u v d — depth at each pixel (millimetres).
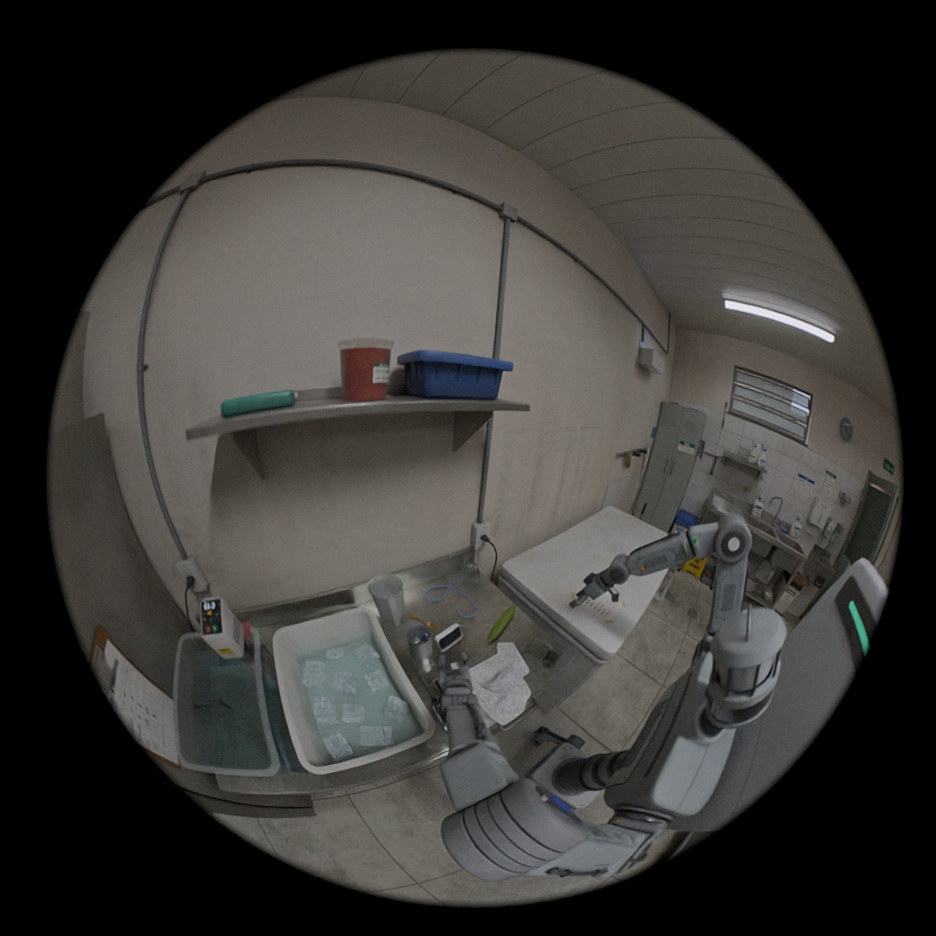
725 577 338
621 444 1753
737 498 1808
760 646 106
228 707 167
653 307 1495
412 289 557
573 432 1255
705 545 391
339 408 387
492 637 713
